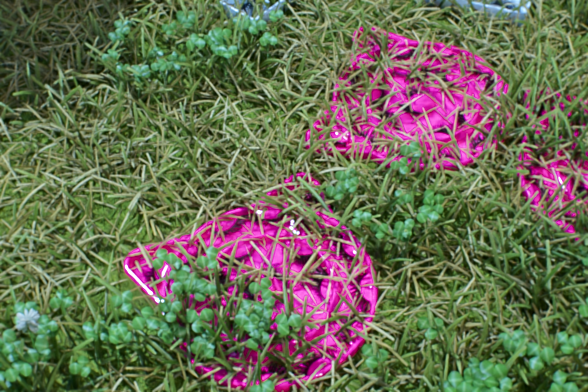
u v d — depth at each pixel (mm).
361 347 596
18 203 701
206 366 584
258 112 761
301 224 660
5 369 597
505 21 797
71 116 717
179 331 577
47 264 657
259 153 727
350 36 827
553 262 630
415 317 608
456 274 633
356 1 813
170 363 573
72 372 542
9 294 640
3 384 541
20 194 707
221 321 567
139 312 614
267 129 725
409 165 678
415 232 645
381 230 618
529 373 545
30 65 819
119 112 740
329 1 866
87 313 625
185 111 766
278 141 701
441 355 589
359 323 603
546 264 632
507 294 613
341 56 807
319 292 622
